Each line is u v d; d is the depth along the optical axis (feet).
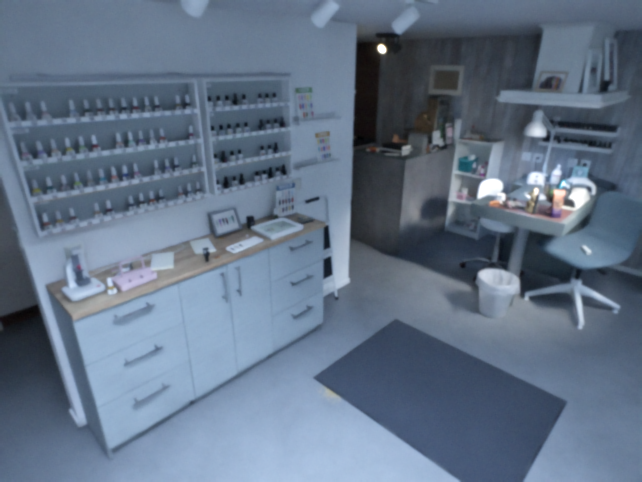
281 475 6.428
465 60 14.351
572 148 12.560
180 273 6.526
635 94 11.468
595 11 7.105
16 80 5.315
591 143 12.254
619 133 11.959
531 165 13.841
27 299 9.985
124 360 6.256
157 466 6.562
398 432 7.164
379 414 7.524
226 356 7.768
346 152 10.362
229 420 7.399
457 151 14.598
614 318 10.475
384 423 7.339
